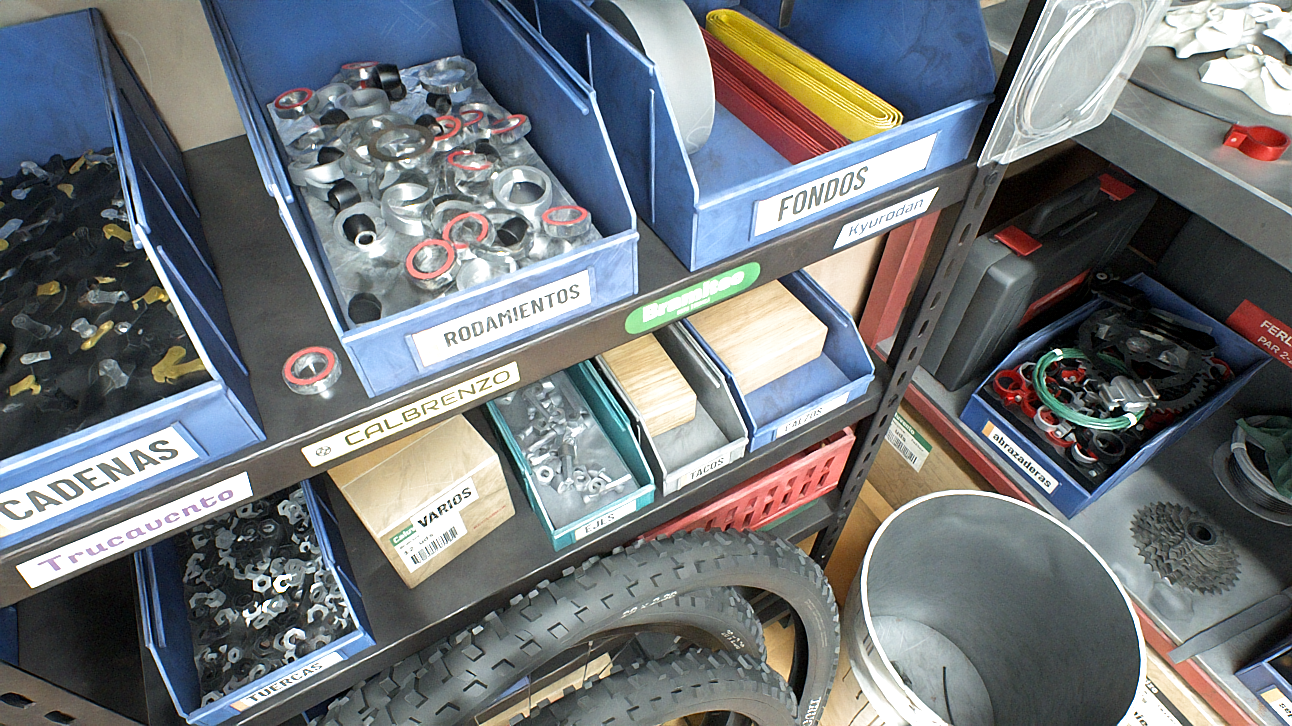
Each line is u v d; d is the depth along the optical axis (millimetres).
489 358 405
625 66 412
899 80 544
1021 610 1061
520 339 414
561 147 448
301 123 505
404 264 385
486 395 425
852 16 560
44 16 445
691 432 705
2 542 327
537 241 425
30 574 344
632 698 606
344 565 590
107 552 359
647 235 471
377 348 363
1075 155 1289
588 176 425
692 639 813
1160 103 721
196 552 615
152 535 366
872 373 710
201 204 493
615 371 703
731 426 680
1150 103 721
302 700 567
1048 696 1012
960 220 565
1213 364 1060
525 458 667
